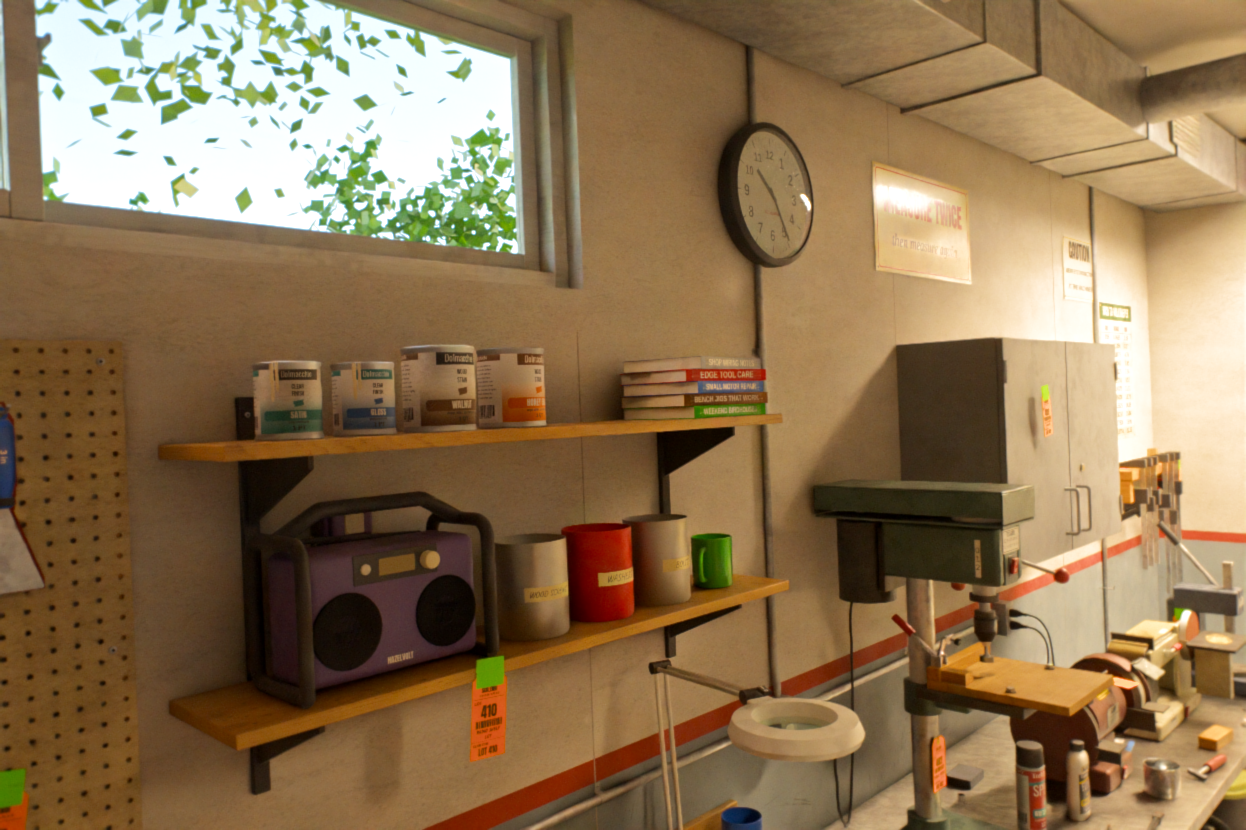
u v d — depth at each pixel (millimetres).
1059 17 2426
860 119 2516
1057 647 3433
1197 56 2980
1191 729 2858
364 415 1257
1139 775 2536
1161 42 2846
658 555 1653
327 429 1389
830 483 2285
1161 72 3119
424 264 1563
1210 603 3219
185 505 1241
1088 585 3681
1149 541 3823
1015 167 3262
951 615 2828
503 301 1632
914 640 2149
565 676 1713
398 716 1463
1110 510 2984
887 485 2176
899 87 2378
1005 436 2419
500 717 1328
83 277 1161
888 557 2149
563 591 1473
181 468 1239
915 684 2138
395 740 1458
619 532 1562
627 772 1822
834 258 2405
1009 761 2667
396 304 1478
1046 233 3454
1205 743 2705
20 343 1089
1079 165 3285
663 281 1932
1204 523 4200
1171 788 2379
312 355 1375
